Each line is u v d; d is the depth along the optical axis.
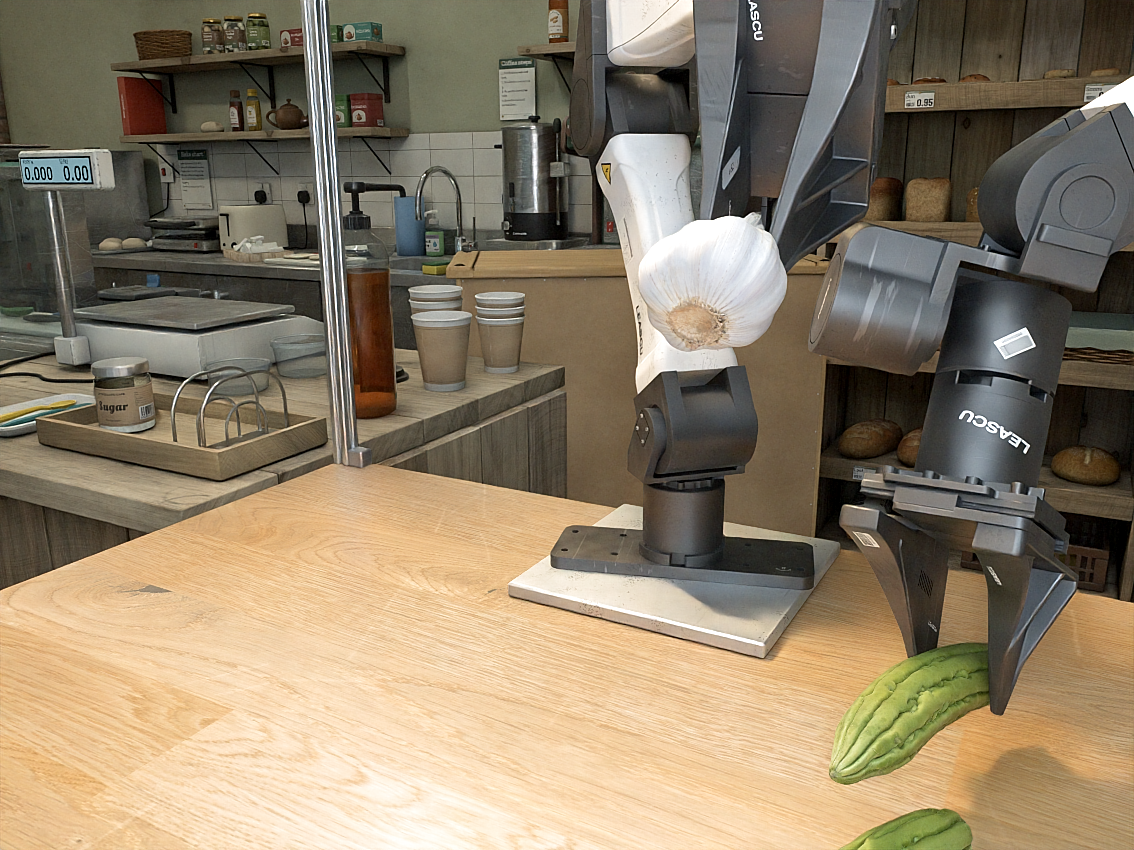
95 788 0.496
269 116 4.044
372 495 0.938
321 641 0.648
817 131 0.382
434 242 3.643
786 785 0.493
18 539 1.146
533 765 0.512
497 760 0.516
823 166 0.410
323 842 0.454
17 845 0.454
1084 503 2.473
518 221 3.240
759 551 0.739
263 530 0.849
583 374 1.994
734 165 0.415
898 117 2.843
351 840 0.456
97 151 1.447
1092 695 0.575
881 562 0.476
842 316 0.469
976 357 0.465
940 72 2.762
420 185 3.310
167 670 0.612
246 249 3.566
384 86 3.716
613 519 0.837
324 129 0.942
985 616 0.676
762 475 2.072
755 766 0.509
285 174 4.062
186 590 0.729
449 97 3.596
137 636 0.657
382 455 1.216
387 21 3.651
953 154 2.794
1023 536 0.409
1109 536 2.828
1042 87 2.304
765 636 0.626
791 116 0.421
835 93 0.379
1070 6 2.573
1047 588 0.464
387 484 0.970
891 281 0.467
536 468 1.536
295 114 3.784
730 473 0.717
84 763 0.517
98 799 0.487
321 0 0.922
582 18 0.730
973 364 0.465
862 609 0.688
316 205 0.968
